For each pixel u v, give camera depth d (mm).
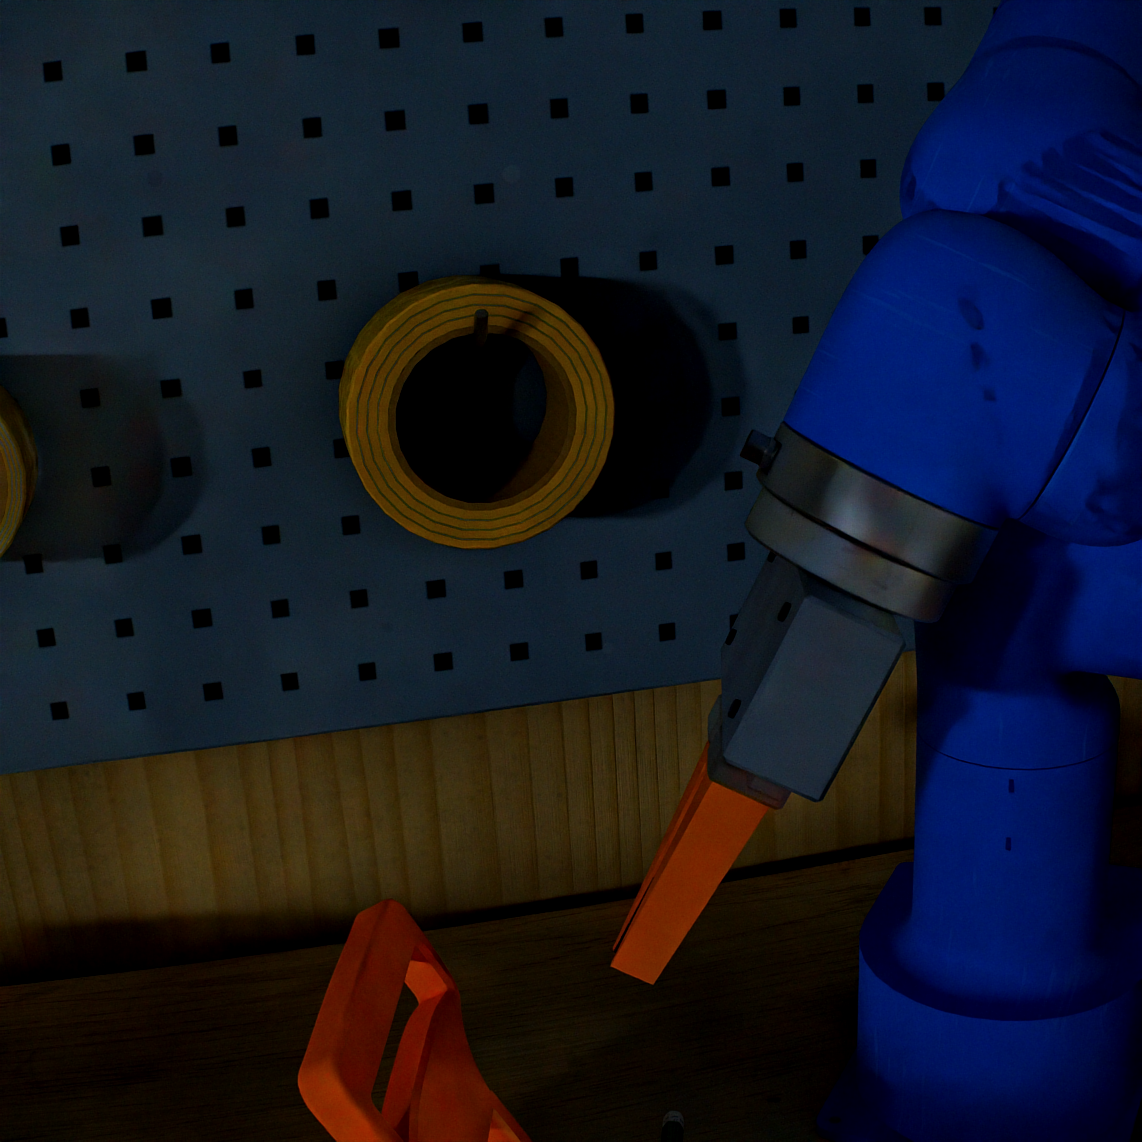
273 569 752
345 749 810
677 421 774
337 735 807
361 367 675
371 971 542
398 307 688
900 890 684
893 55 743
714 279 757
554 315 687
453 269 729
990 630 559
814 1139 635
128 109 675
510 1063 704
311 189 704
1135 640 533
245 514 741
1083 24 545
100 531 728
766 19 725
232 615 754
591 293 746
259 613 756
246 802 806
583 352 694
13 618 730
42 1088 693
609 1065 698
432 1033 560
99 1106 680
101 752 759
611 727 839
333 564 757
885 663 448
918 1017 600
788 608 463
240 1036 734
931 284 452
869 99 747
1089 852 588
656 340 760
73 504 721
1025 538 547
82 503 722
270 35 679
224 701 765
